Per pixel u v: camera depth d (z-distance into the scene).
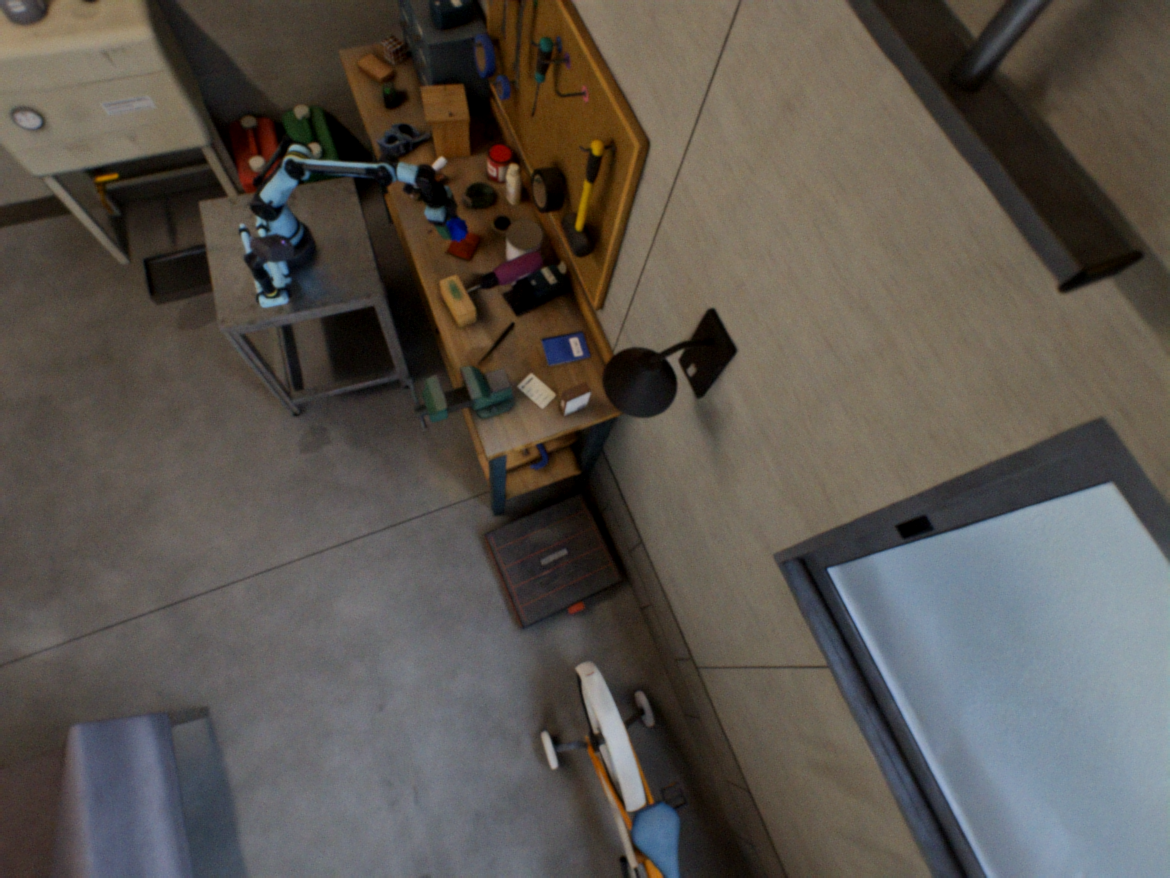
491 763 2.148
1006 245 0.604
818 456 1.004
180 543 2.294
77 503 2.303
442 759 2.135
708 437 1.367
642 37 1.109
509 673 2.263
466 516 2.460
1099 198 0.518
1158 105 0.463
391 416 2.579
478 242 1.930
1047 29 0.515
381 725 2.151
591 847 2.091
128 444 2.406
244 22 2.331
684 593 1.859
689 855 2.117
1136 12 0.458
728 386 1.211
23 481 2.310
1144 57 0.462
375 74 2.111
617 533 2.369
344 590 2.302
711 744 2.067
